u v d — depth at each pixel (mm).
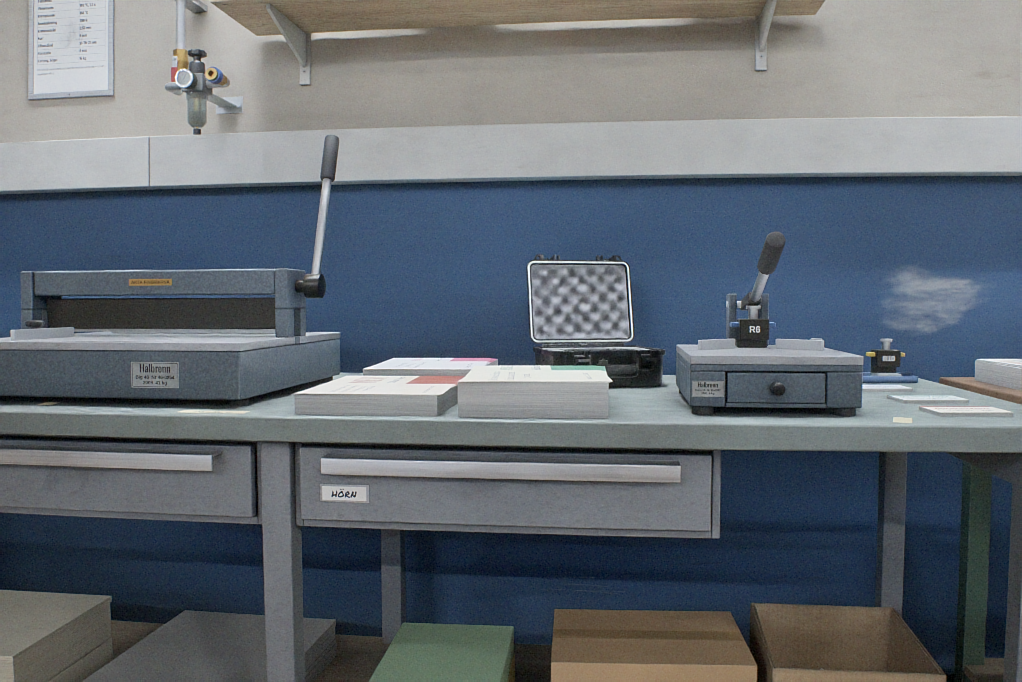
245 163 2015
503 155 1943
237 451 1271
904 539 1777
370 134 1977
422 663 1442
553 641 1425
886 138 1843
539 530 1239
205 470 1243
